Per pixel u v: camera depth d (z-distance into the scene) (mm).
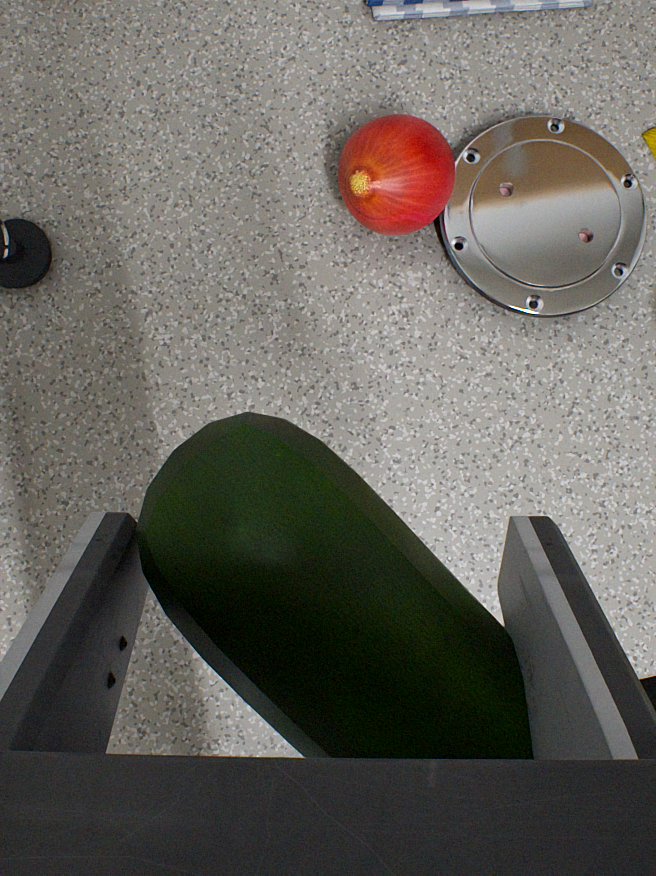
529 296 430
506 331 446
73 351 440
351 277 447
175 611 117
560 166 437
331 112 458
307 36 462
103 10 462
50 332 441
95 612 107
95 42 460
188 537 111
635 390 443
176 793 66
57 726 92
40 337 441
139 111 456
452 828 63
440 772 68
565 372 444
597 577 432
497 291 430
